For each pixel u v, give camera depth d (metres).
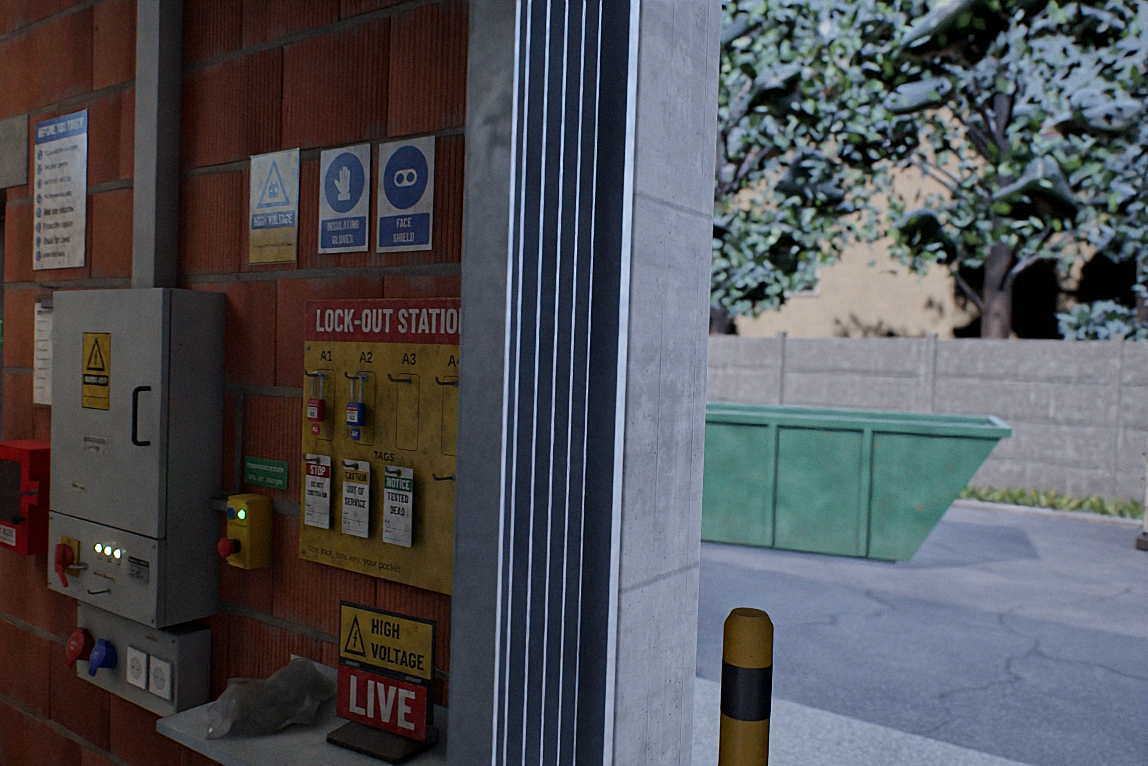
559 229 1.270
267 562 1.924
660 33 1.414
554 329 1.274
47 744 2.545
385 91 1.724
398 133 1.703
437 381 1.562
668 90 1.442
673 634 1.540
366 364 1.740
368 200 1.749
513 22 1.135
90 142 2.388
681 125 1.482
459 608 1.194
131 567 1.985
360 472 1.726
